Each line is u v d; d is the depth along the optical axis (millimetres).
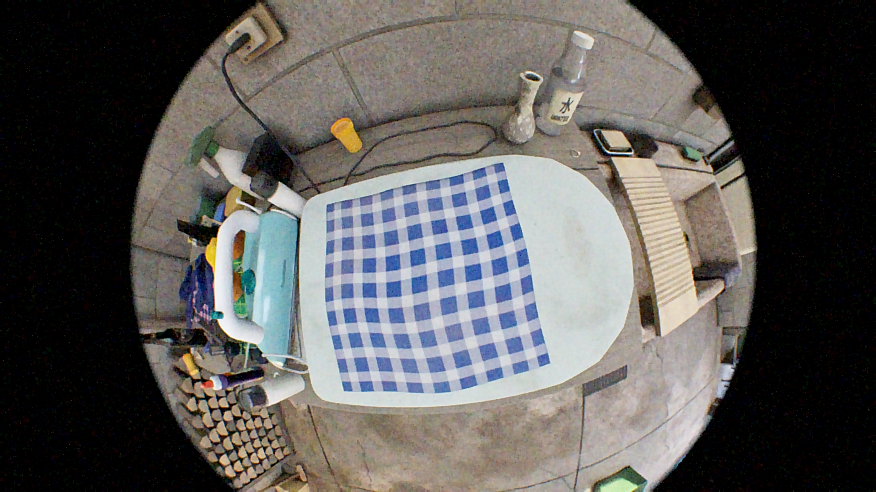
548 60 246
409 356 253
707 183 376
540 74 281
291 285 303
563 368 229
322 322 274
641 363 852
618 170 374
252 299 238
